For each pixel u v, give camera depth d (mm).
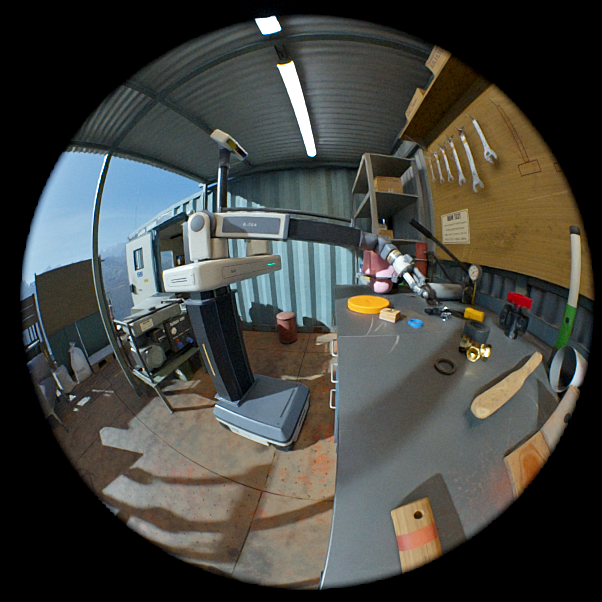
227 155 536
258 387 1001
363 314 497
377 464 98
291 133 1050
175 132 594
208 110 510
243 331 2477
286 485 505
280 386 1016
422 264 724
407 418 145
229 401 834
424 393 174
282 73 269
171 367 1023
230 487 436
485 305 426
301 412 877
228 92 381
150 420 697
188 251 620
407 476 74
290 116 799
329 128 963
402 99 390
